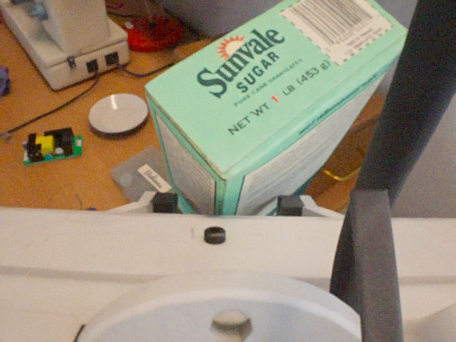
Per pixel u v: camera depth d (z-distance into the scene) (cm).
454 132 50.8
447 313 5.3
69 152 59.0
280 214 15.4
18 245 8.8
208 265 8.5
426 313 7.1
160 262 8.5
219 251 9.1
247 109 10.4
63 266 8.1
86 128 64.7
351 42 11.7
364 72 11.4
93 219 10.6
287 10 11.9
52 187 55.6
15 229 9.7
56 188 55.5
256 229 10.4
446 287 8.0
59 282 7.8
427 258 8.9
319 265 8.6
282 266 8.5
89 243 9.2
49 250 8.7
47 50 66.7
